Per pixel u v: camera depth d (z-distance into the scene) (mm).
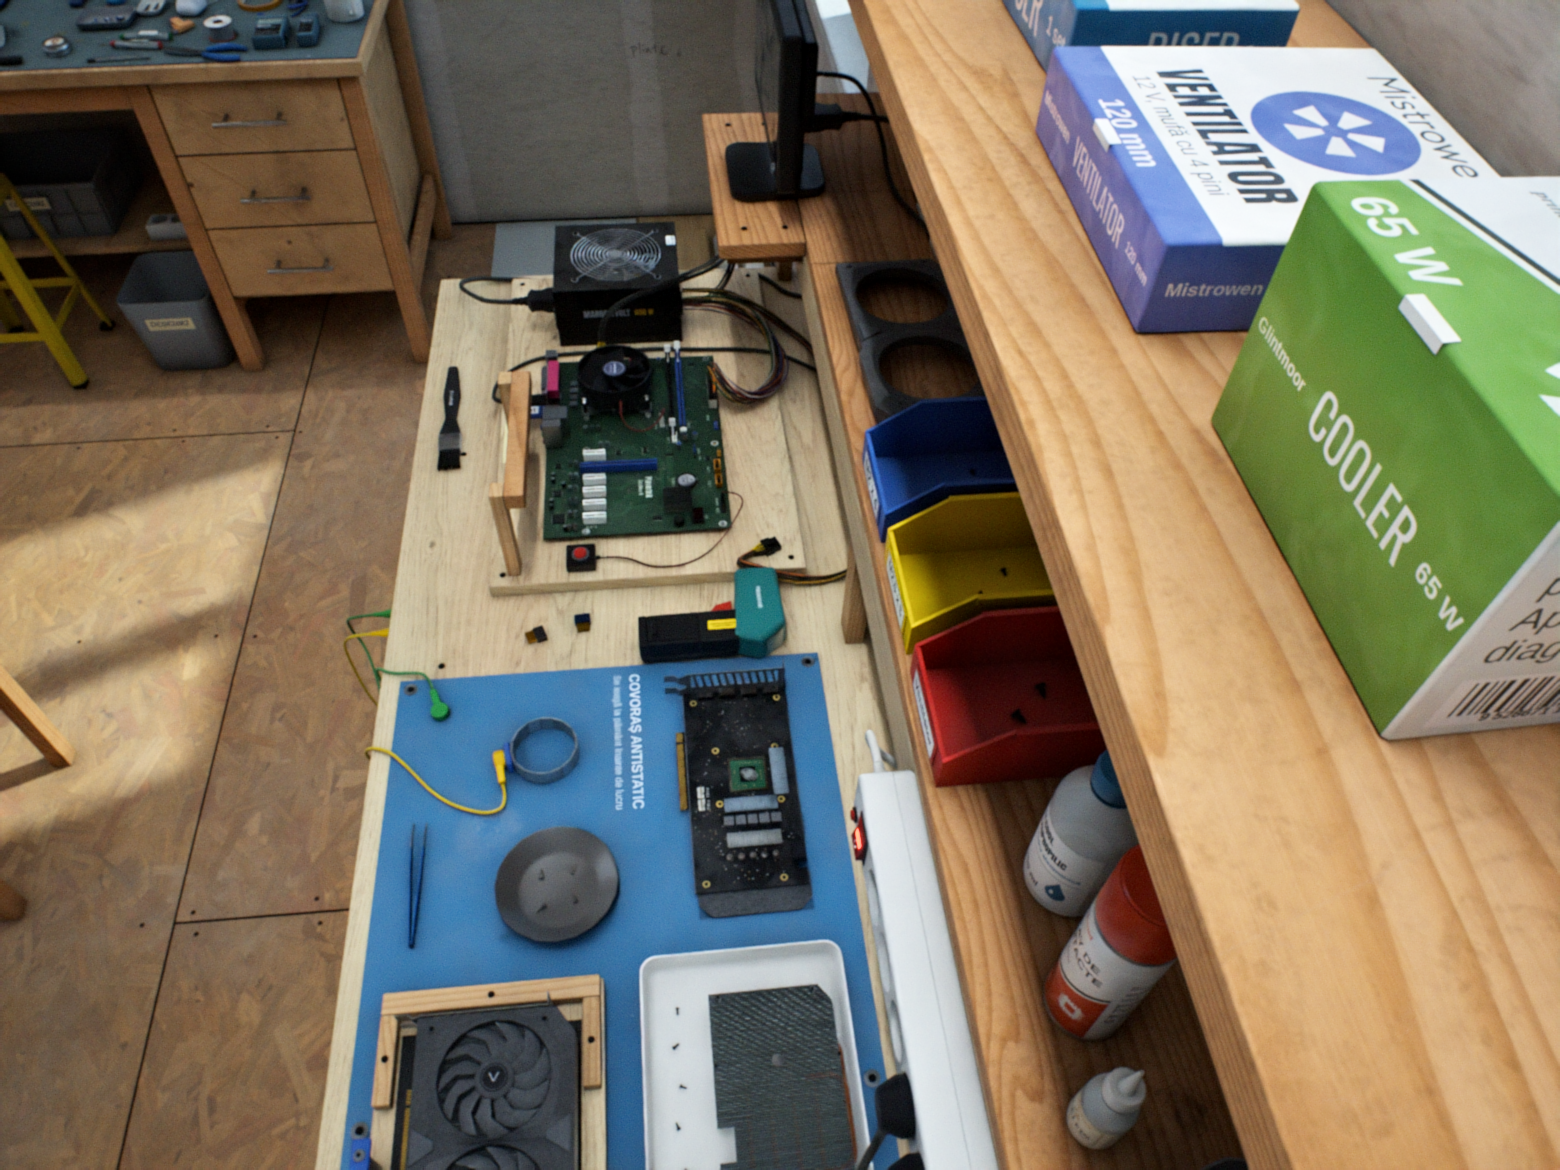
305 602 2305
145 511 2453
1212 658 265
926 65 460
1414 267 238
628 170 3152
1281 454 283
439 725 1078
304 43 2202
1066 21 431
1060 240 379
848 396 1022
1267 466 290
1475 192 260
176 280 2775
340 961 1824
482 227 3216
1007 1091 635
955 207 389
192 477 2526
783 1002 899
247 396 2710
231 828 1969
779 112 1082
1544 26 398
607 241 1438
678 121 3055
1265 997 212
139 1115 1656
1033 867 695
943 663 817
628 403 1319
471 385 1406
